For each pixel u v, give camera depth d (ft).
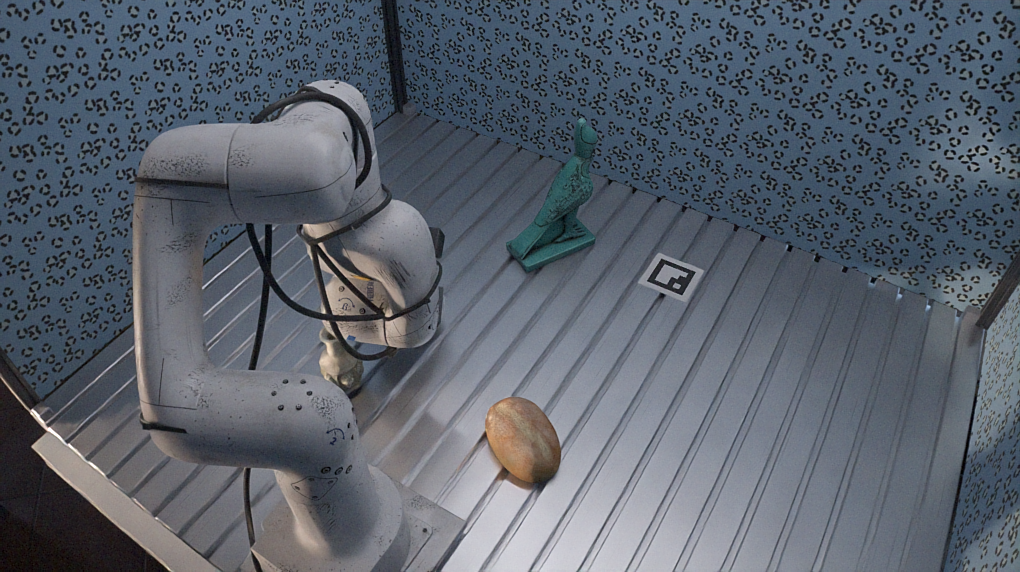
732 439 2.796
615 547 2.497
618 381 3.003
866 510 2.562
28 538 5.344
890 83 2.788
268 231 1.974
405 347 2.497
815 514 2.560
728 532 2.525
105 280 3.036
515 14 3.585
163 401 1.775
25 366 2.815
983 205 2.873
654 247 3.573
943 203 2.975
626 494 2.684
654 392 2.961
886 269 3.345
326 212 1.781
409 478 2.731
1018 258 2.859
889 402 2.897
